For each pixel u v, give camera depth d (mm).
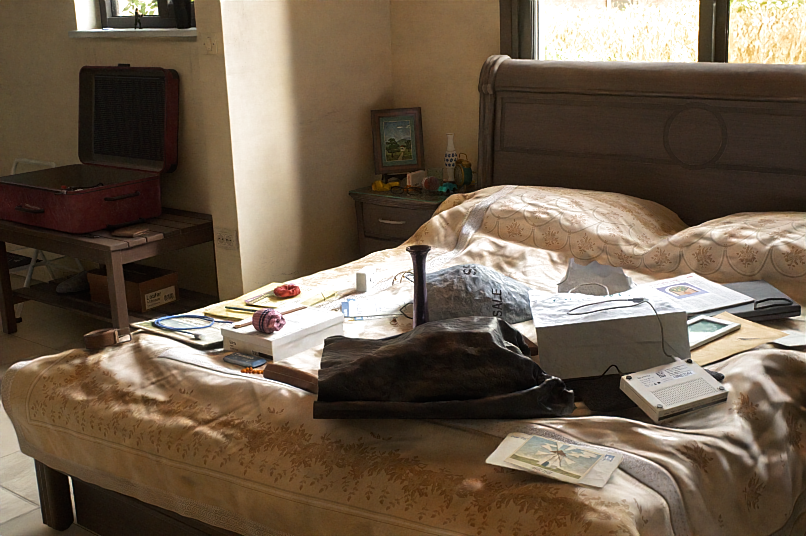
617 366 2299
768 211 3464
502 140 4108
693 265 3125
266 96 4067
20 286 5271
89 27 4735
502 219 3543
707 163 3582
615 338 2288
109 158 4633
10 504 2968
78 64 4747
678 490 1861
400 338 2232
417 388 2030
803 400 2316
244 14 3926
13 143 5257
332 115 4363
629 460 1879
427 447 2021
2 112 5260
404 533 1858
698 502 1891
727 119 3513
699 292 2857
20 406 2612
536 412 2018
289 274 4296
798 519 2273
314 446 2095
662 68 3659
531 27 4137
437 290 2807
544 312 2431
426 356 2054
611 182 3823
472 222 3598
